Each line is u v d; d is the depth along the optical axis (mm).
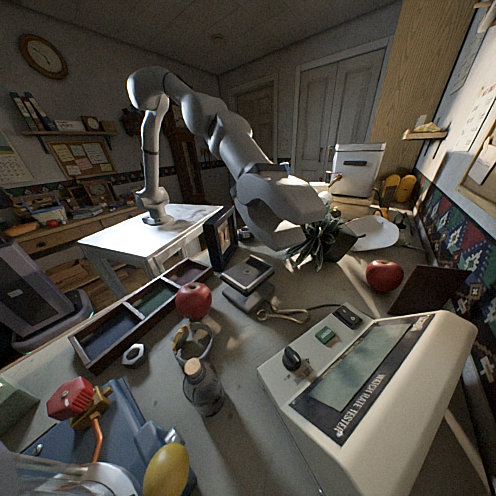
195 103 282
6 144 1249
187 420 194
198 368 158
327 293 359
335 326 251
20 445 178
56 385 230
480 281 241
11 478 65
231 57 2042
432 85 833
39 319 977
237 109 2695
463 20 700
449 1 699
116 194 1818
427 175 697
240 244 566
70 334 300
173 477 80
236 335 288
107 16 1293
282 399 177
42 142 1347
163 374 239
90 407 171
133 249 503
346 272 414
